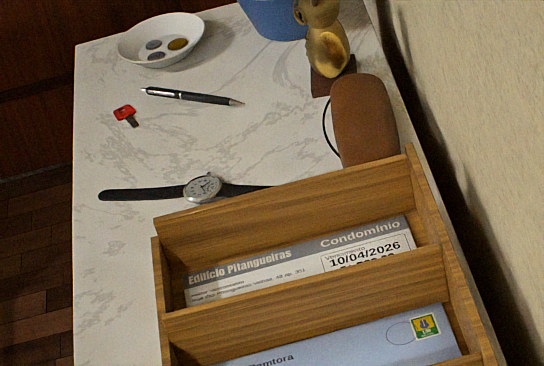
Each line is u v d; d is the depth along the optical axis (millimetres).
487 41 854
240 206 1104
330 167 1229
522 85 772
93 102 1387
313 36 1292
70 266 2455
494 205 1016
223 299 1003
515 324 1068
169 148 1294
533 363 1021
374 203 1138
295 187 1106
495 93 876
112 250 1176
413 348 1009
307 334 1040
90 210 1230
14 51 2528
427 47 1182
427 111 1317
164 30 1465
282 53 1407
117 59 1453
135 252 1169
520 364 1100
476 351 949
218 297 1090
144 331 1084
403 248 1107
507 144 881
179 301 1099
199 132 1308
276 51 1412
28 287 2422
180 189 1226
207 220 1105
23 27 2500
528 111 775
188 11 2577
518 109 806
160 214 1209
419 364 995
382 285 1026
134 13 2548
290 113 1311
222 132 1302
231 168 1251
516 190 893
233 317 1009
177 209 1211
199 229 1109
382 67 1356
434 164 1379
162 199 1224
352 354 1013
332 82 1324
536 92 736
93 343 1080
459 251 1110
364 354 1011
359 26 1429
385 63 1361
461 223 1270
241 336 1024
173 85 1388
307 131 1282
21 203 2645
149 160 1282
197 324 1005
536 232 856
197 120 1326
